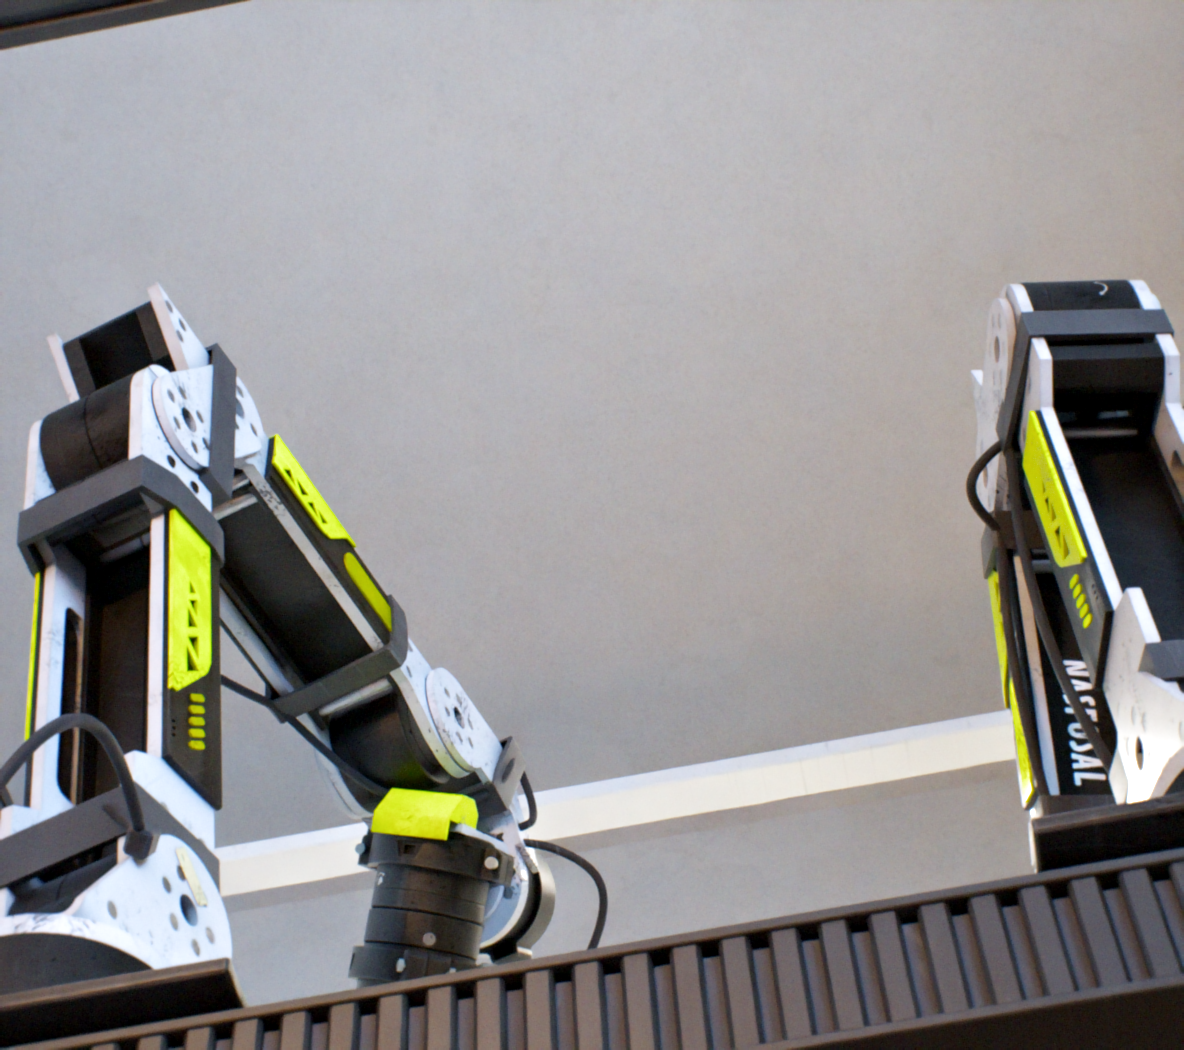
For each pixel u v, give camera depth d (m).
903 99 2.288
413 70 2.248
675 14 2.228
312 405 2.453
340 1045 0.577
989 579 1.042
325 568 1.110
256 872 1.744
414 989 0.587
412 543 2.558
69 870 0.869
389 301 2.388
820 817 2.792
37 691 0.922
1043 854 0.636
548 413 2.472
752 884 2.723
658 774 1.722
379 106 2.267
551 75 2.257
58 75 2.235
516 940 1.205
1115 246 2.390
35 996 0.652
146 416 0.984
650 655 2.659
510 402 2.462
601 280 2.385
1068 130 2.314
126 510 0.966
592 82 2.263
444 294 2.386
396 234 2.346
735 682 2.687
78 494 0.962
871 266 2.390
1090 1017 0.546
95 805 0.835
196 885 0.836
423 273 2.372
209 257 2.351
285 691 1.150
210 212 2.323
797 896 2.693
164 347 1.053
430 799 1.144
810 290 2.403
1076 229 2.377
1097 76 2.283
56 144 2.275
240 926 2.830
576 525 2.554
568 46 2.241
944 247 2.382
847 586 2.617
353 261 2.361
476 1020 0.576
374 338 2.412
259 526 1.129
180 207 2.318
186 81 2.244
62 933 0.746
